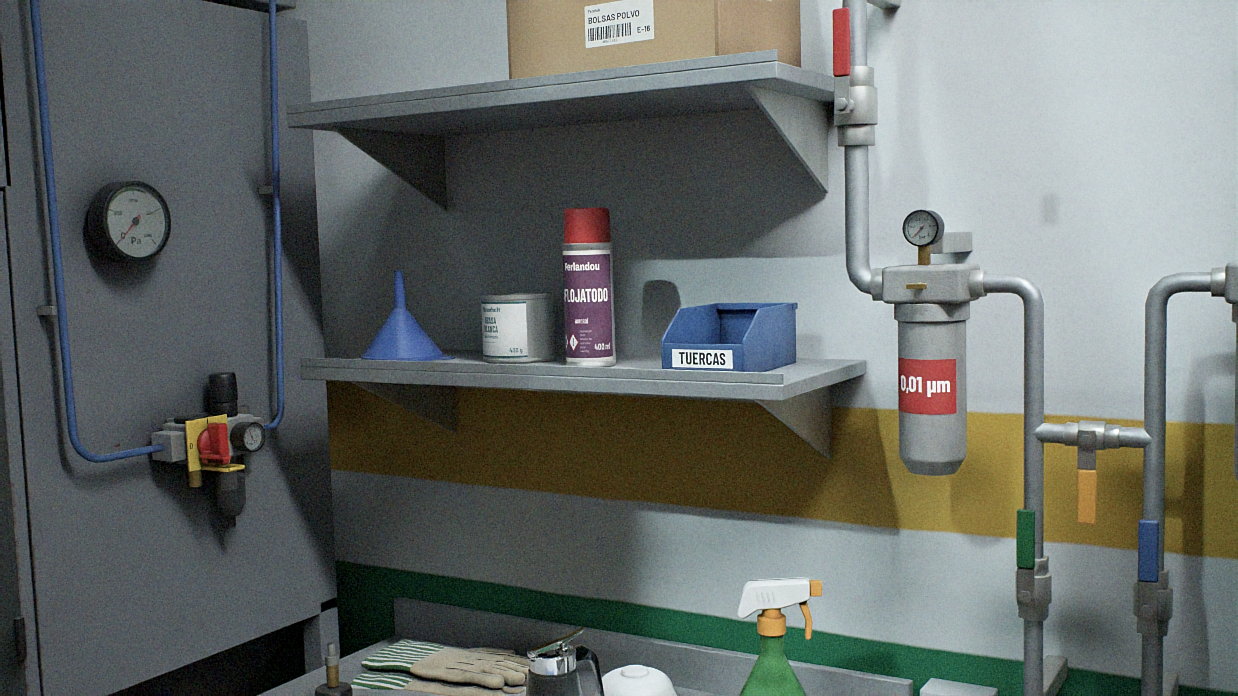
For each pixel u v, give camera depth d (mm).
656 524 1707
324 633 1874
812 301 1557
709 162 1613
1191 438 1345
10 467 1427
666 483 1692
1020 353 1431
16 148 1423
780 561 1615
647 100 1435
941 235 1312
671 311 1663
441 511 1905
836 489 1565
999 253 1432
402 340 1674
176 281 1623
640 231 1676
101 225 1472
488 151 1794
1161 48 1324
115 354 1544
